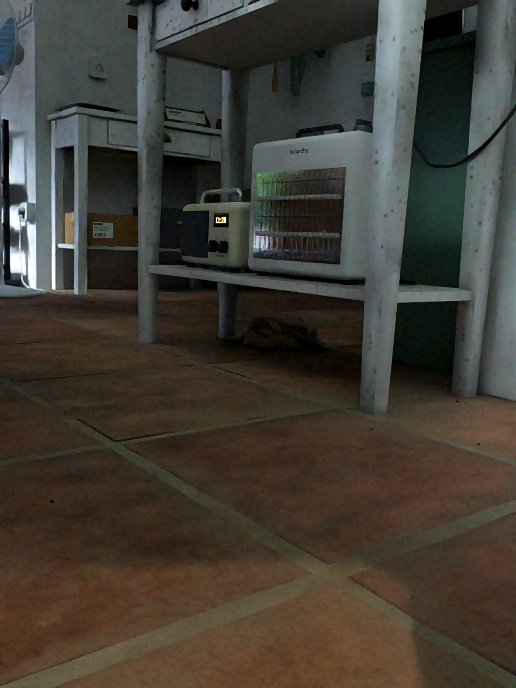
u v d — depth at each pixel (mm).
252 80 3767
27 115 3151
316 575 564
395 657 454
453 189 1451
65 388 1193
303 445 918
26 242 3266
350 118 3960
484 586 555
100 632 470
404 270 1571
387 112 1026
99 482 751
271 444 916
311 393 1237
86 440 900
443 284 1487
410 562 592
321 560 590
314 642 467
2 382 1223
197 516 671
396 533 650
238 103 1758
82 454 843
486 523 683
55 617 485
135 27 3289
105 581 538
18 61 2748
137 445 887
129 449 872
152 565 567
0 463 800
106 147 2970
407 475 815
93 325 2020
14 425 955
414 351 1562
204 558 584
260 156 1370
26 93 3144
